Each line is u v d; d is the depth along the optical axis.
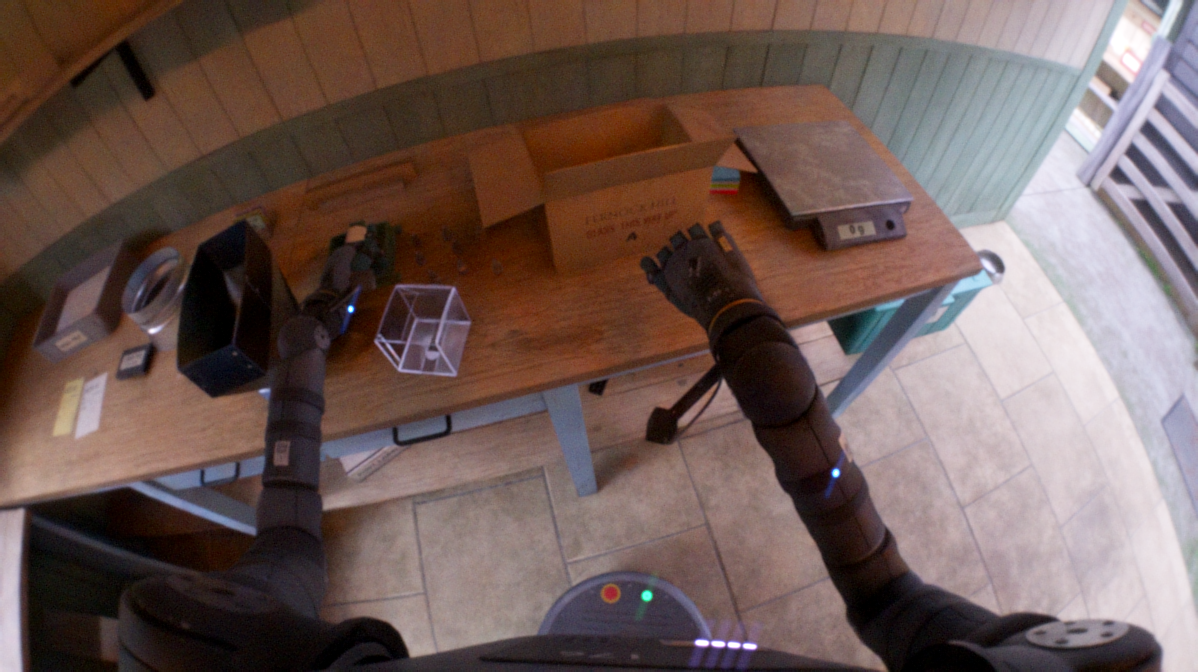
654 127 0.841
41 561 0.727
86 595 0.879
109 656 0.658
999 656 0.118
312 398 0.444
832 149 0.912
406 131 1.001
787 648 1.165
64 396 0.694
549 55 0.940
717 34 0.980
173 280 0.621
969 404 1.534
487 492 1.449
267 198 0.978
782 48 1.047
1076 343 1.646
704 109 1.072
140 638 0.096
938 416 1.518
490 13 0.828
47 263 0.793
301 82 0.809
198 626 0.110
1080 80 1.238
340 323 0.531
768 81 1.130
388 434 0.790
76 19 0.423
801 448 0.320
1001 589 1.162
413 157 1.010
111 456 0.625
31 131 0.516
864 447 1.478
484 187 0.711
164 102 0.691
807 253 0.821
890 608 0.287
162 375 0.722
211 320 0.593
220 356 0.490
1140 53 1.855
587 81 1.029
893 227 0.817
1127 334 1.655
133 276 0.632
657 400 1.341
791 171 0.870
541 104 1.050
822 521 0.333
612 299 0.777
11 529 0.497
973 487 1.366
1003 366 1.608
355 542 1.354
